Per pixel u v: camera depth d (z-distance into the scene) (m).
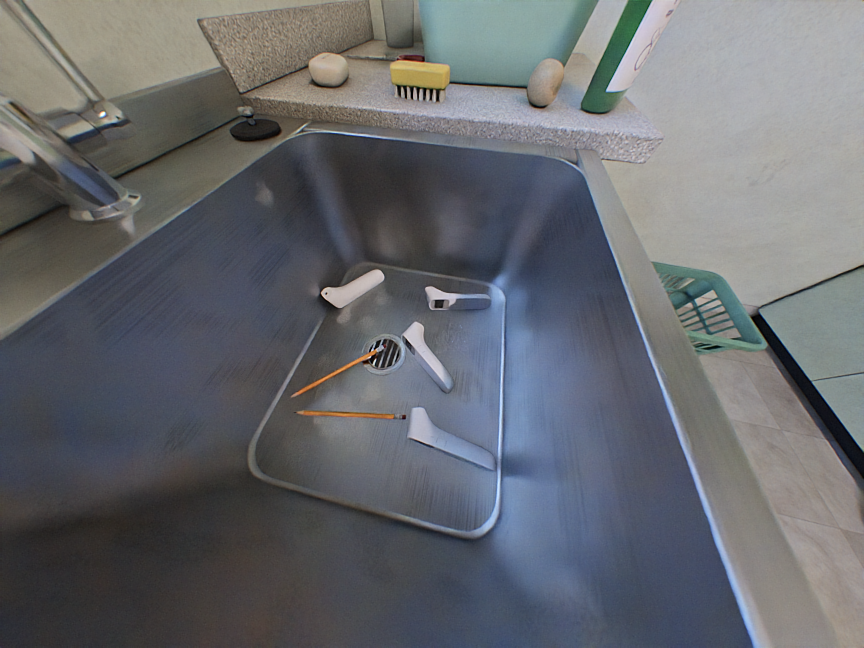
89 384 0.169
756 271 1.017
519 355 0.339
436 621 0.145
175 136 0.272
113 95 0.230
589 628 0.131
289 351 0.372
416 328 0.397
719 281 0.969
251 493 0.258
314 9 0.433
